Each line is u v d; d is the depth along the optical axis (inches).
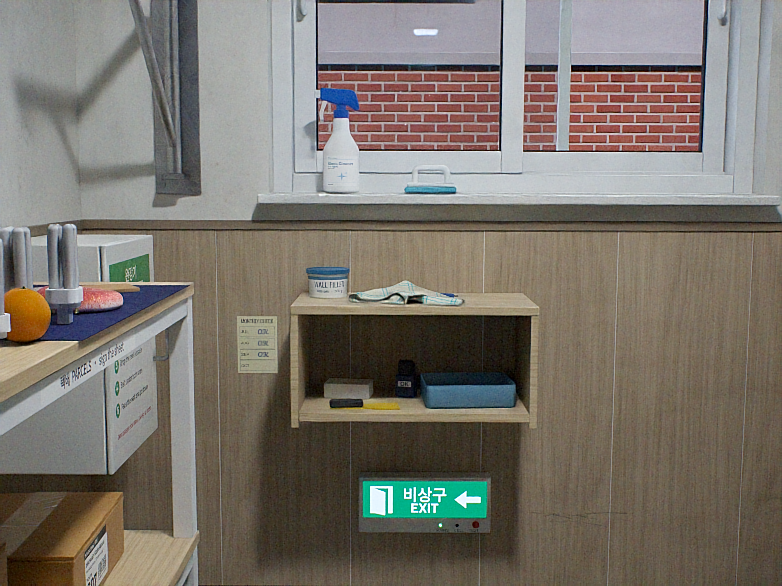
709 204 82.29
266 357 85.79
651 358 85.80
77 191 83.45
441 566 88.17
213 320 85.48
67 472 65.76
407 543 87.92
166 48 80.66
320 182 86.81
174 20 80.45
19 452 65.59
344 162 83.40
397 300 78.00
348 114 83.67
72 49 82.02
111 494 53.28
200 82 83.06
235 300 85.26
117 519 52.51
